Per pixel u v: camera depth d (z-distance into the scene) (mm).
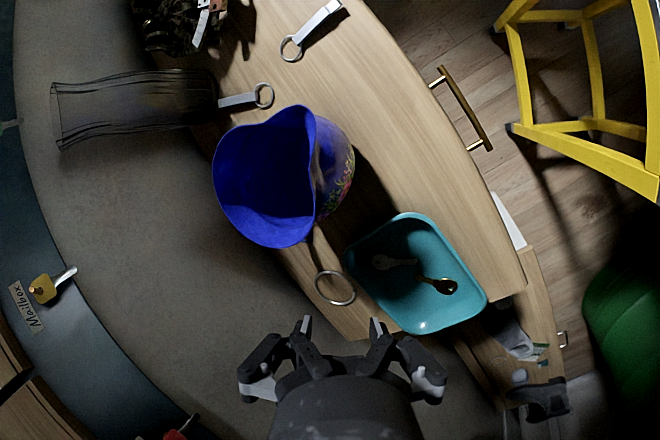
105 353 129
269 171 251
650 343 403
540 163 850
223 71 275
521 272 249
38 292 89
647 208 679
